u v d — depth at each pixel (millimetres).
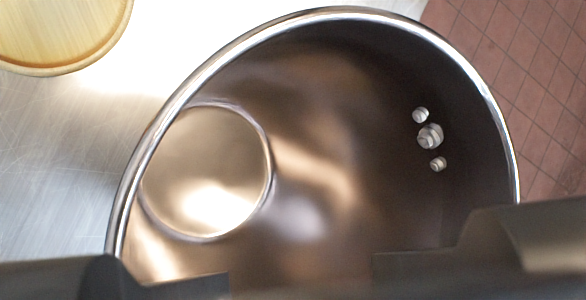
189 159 432
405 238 316
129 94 407
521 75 1884
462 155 267
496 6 1776
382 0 505
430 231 300
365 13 192
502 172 248
